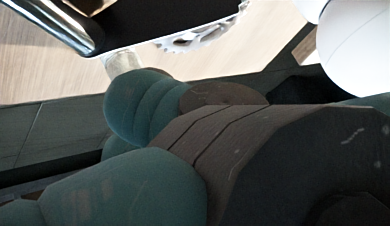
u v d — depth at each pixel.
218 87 0.075
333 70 0.267
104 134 2.278
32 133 1.942
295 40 2.360
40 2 0.199
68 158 2.298
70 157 2.305
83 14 0.228
